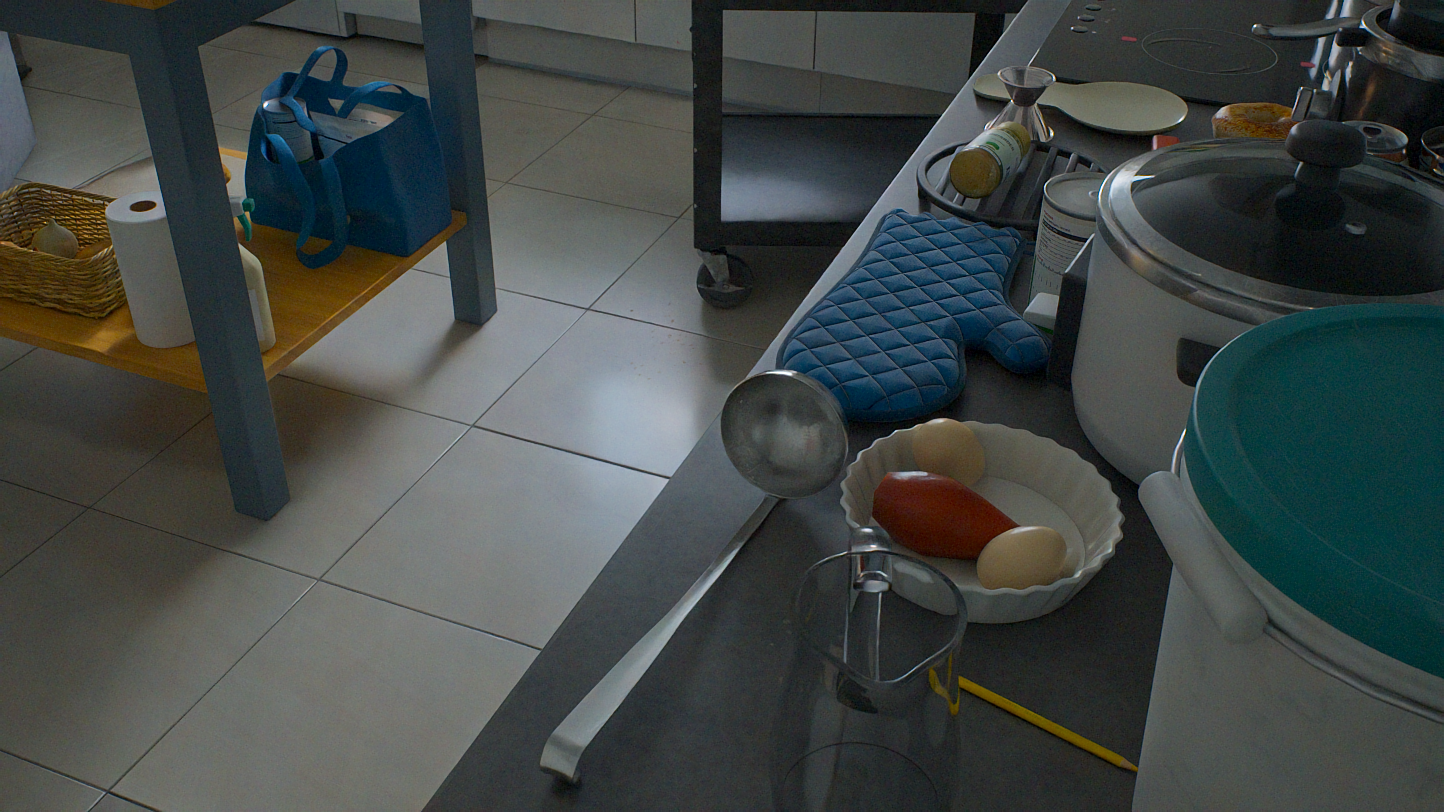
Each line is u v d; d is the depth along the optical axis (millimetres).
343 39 4160
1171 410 833
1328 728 509
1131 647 788
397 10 3966
